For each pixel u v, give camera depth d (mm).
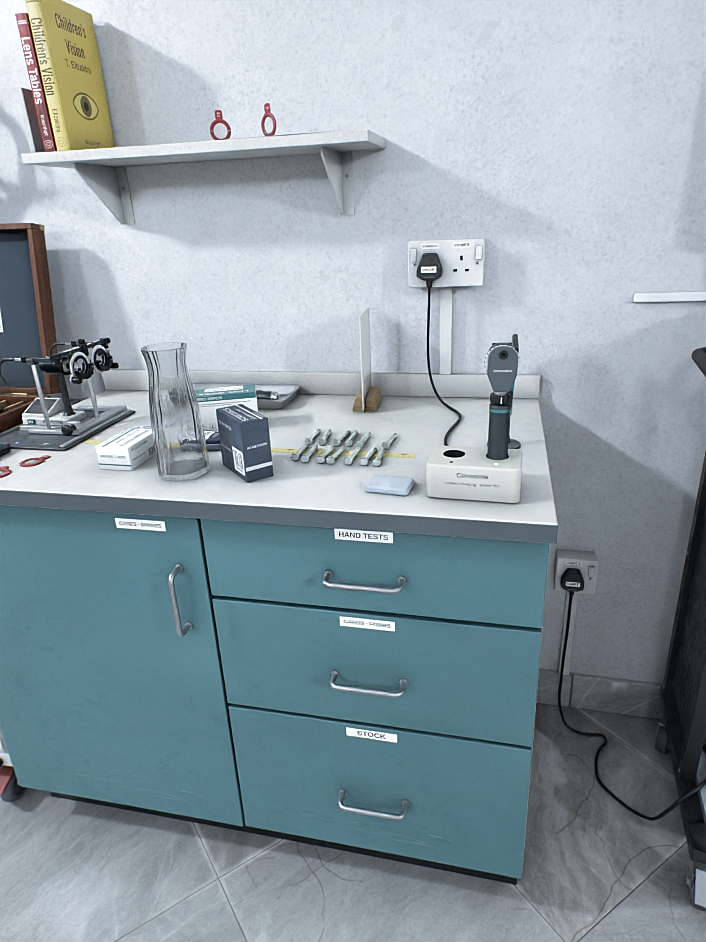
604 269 1191
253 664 1032
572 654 1531
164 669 1081
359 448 1055
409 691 978
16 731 1239
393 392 1362
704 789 1185
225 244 1338
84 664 1122
